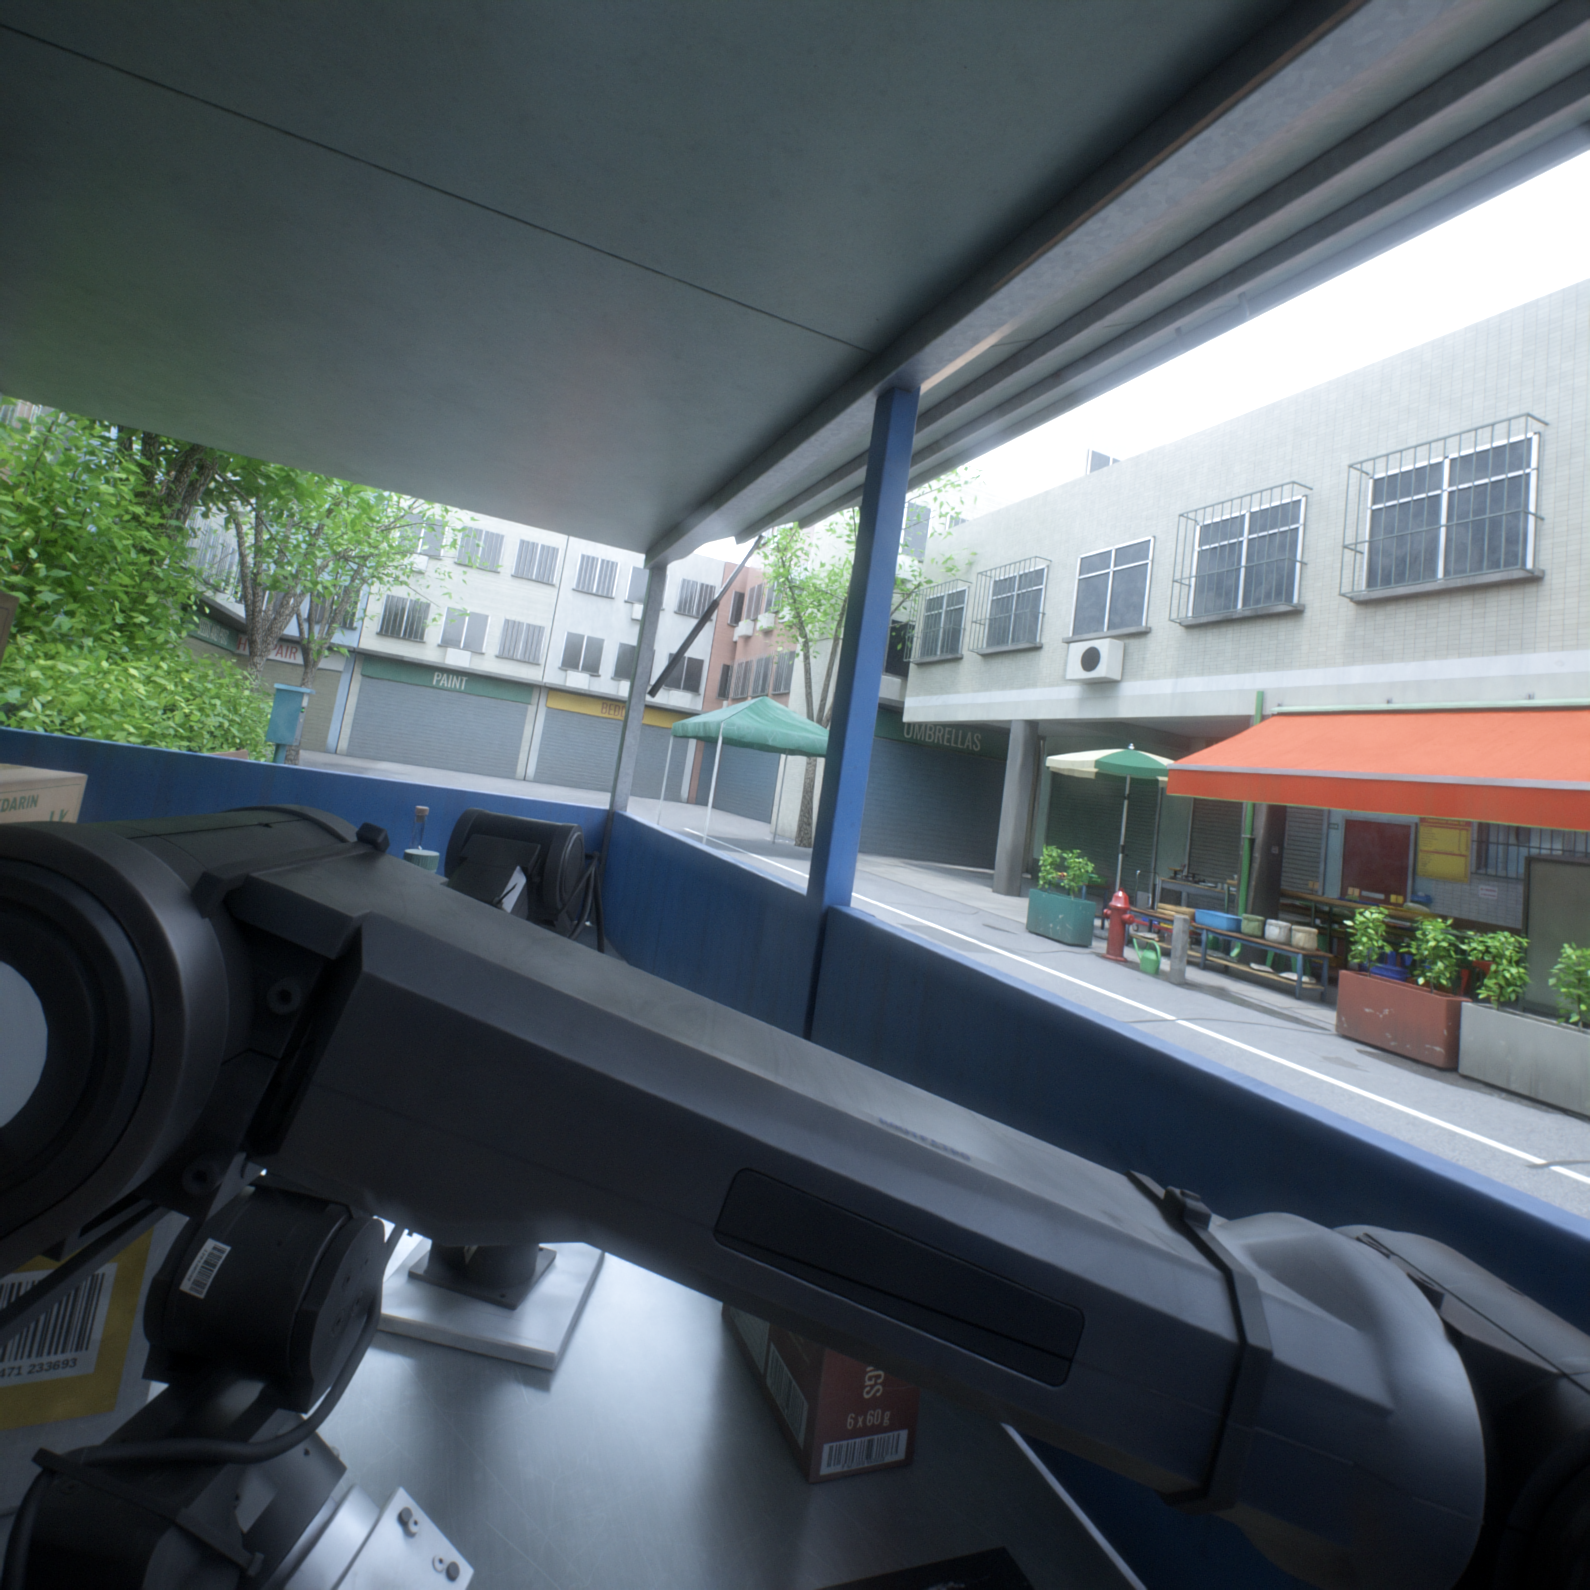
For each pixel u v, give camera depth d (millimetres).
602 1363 621
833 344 1114
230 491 9390
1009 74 670
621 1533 487
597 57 715
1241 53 615
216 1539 276
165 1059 114
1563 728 6849
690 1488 525
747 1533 500
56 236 1144
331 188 948
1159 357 1556
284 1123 131
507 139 828
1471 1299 158
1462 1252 387
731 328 1114
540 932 169
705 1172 131
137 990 114
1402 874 11637
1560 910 7038
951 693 16057
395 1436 529
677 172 838
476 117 805
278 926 132
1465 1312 153
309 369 1459
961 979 760
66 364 1612
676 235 937
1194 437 11654
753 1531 502
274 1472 319
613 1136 131
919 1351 129
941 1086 758
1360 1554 128
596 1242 134
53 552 5930
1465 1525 126
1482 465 8213
